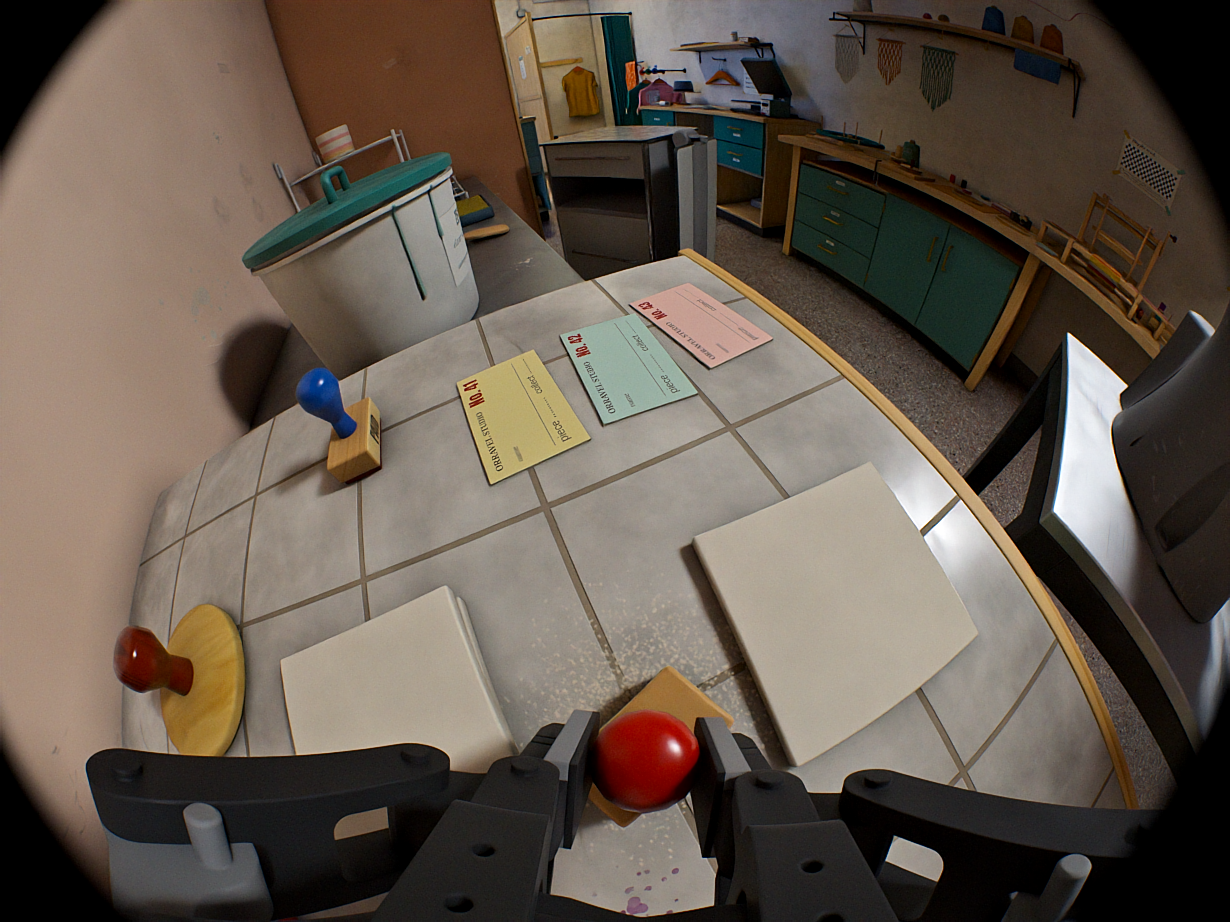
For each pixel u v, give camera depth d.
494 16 0.768
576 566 0.159
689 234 1.238
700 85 2.416
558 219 1.384
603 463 0.190
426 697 0.117
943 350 1.411
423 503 0.188
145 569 0.176
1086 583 0.117
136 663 0.078
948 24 0.508
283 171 0.648
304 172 0.794
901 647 0.109
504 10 2.555
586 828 0.094
